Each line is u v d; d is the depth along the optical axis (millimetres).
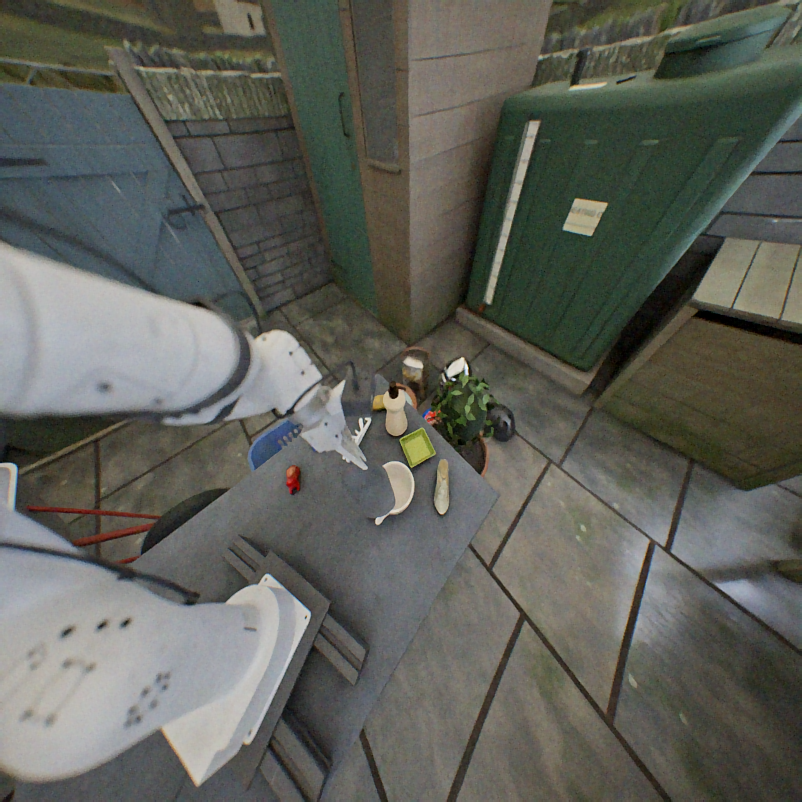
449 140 1399
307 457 665
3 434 139
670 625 1038
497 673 956
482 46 1300
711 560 1163
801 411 1108
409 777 838
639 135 1089
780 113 900
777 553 1185
